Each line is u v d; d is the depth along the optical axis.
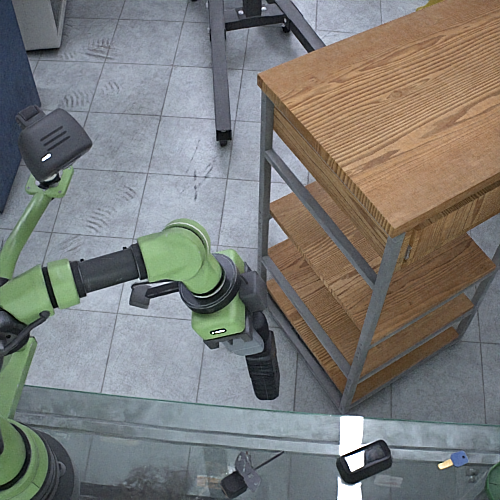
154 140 2.818
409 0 3.335
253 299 0.795
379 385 2.190
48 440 1.127
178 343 2.331
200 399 2.224
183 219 0.747
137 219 2.605
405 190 1.428
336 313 2.104
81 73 3.036
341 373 2.205
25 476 0.970
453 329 2.288
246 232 2.575
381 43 1.676
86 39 3.163
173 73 3.032
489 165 1.468
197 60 3.078
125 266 0.717
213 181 2.703
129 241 2.551
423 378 2.263
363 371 2.002
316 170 1.656
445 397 2.226
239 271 0.795
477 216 1.564
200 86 2.987
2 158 2.567
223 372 2.275
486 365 2.287
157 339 2.338
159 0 3.318
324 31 3.193
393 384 2.253
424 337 2.070
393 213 1.397
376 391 2.203
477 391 2.237
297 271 2.184
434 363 2.292
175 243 0.721
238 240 2.556
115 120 2.879
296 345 2.301
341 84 1.595
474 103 1.569
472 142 1.503
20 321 0.701
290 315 2.317
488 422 2.178
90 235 2.565
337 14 3.263
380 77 1.610
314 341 2.266
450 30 1.710
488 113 1.552
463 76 1.617
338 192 1.606
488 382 2.253
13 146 2.664
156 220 2.603
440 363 2.292
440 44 1.679
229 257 0.814
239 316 0.780
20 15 2.908
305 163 1.692
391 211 1.399
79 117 2.890
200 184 2.695
